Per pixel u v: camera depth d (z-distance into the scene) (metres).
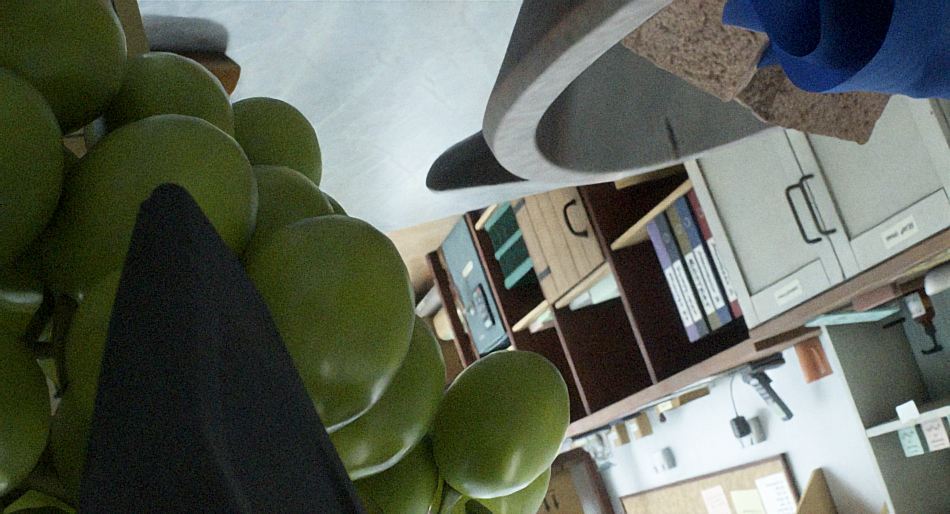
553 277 3.417
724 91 0.364
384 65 0.513
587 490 4.652
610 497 4.439
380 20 0.465
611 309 3.559
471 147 0.421
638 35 0.368
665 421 3.666
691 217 2.621
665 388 2.884
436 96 0.575
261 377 0.072
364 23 0.463
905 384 2.439
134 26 0.227
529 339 3.935
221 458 0.054
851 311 2.244
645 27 0.364
